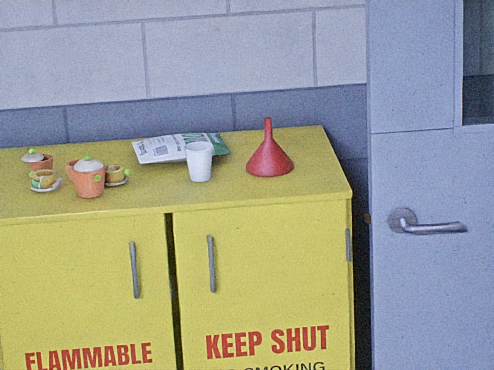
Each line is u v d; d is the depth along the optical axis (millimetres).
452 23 3176
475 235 3374
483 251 3391
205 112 3590
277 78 3576
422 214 3340
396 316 3432
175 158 3375
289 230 3225
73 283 3219
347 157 3673
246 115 3604
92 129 3576
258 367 3345
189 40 3517
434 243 3371
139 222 3181
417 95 3230
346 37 3555
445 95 3237
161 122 3588
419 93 3228
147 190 3259
